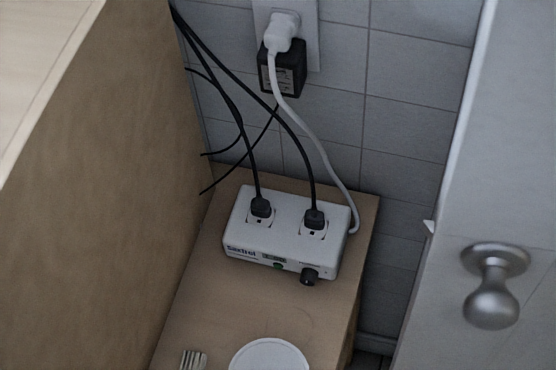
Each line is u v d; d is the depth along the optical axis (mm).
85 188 586
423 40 685
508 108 425
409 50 703
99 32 549
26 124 485
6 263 483
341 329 855
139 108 662
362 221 932
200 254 923
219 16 743
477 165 485
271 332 860
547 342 748
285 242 870
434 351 836
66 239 569
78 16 539
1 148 475
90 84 555
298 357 788
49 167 518
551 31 360
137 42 624
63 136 530
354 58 739
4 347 498
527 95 410
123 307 725
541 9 349
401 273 1153
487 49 385
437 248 604
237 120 792
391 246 1081
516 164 473
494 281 574
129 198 684
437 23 659
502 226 548
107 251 657
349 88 785
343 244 887
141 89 657
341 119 840
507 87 409
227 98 777
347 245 915
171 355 852
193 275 908
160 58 685
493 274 579
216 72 831
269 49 689
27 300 522
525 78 398
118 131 627
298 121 750
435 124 794
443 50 688
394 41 699
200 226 936
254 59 790
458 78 716
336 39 722
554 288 624
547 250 565
